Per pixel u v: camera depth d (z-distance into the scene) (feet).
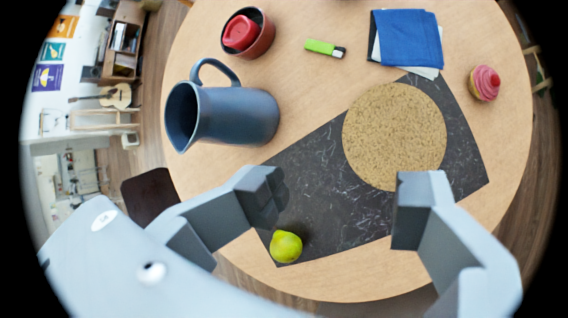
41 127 3.110
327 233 1.292
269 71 1.345
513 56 0.570
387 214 1.104
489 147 0.773
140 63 6.744
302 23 1.190
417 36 0.855
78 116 5.062
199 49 1.651
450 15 0.746
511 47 0.561
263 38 1.197
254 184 0.202
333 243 1.281
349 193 1.199
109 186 11.520
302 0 1.160
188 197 1.939
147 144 6.871
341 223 1.242
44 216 7.782
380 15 0.901
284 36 1.260
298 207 1.366
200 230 0.188
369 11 0.984
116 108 6.315
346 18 1.057
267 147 1.422
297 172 1.338
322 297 1.373
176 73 1.845
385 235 1.118
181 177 1.954
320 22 1.135
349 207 1.208
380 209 1.121
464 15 0.694
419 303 1.145
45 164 8.255
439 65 0.850
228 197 0.199
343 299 1.293
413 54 0.889
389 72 1.006
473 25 0.681
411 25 0.855
